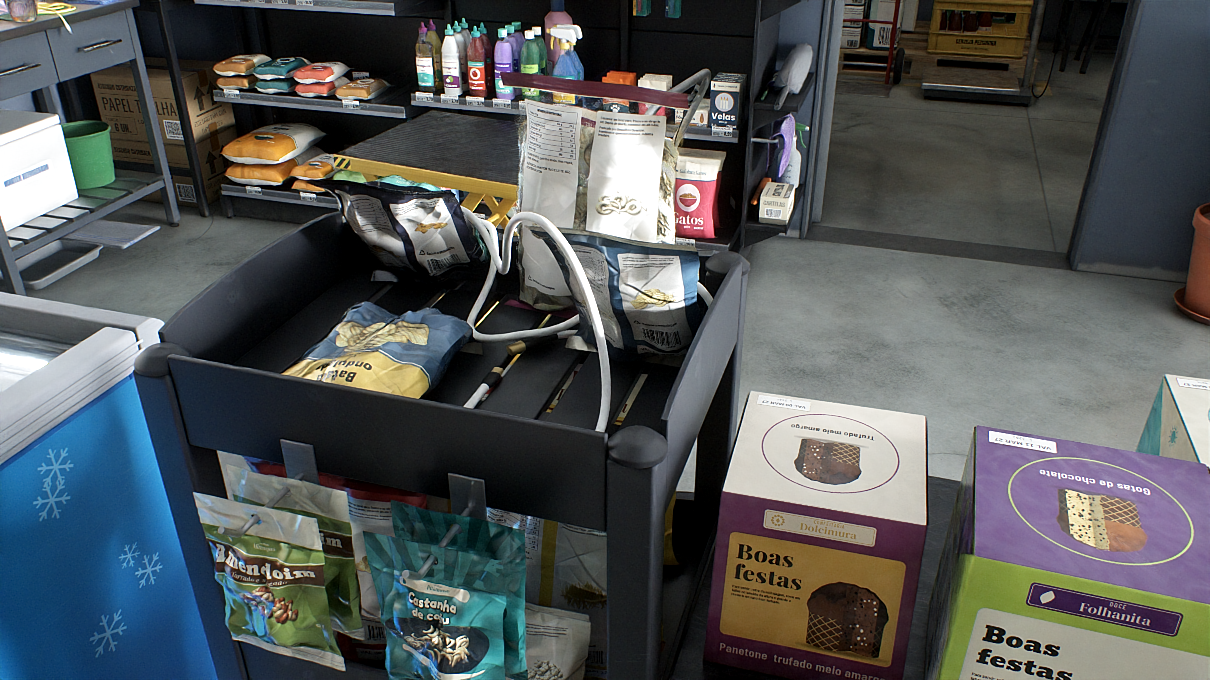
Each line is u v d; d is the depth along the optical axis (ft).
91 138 11.379
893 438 2.423
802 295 10.596
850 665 2.365
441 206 2.834
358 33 12.396
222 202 12.531
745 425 2.478
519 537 2.221
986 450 2.265
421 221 2.900
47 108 12.163
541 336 2.836
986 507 2.084
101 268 11.349
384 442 2.321
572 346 2.881
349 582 2.458
